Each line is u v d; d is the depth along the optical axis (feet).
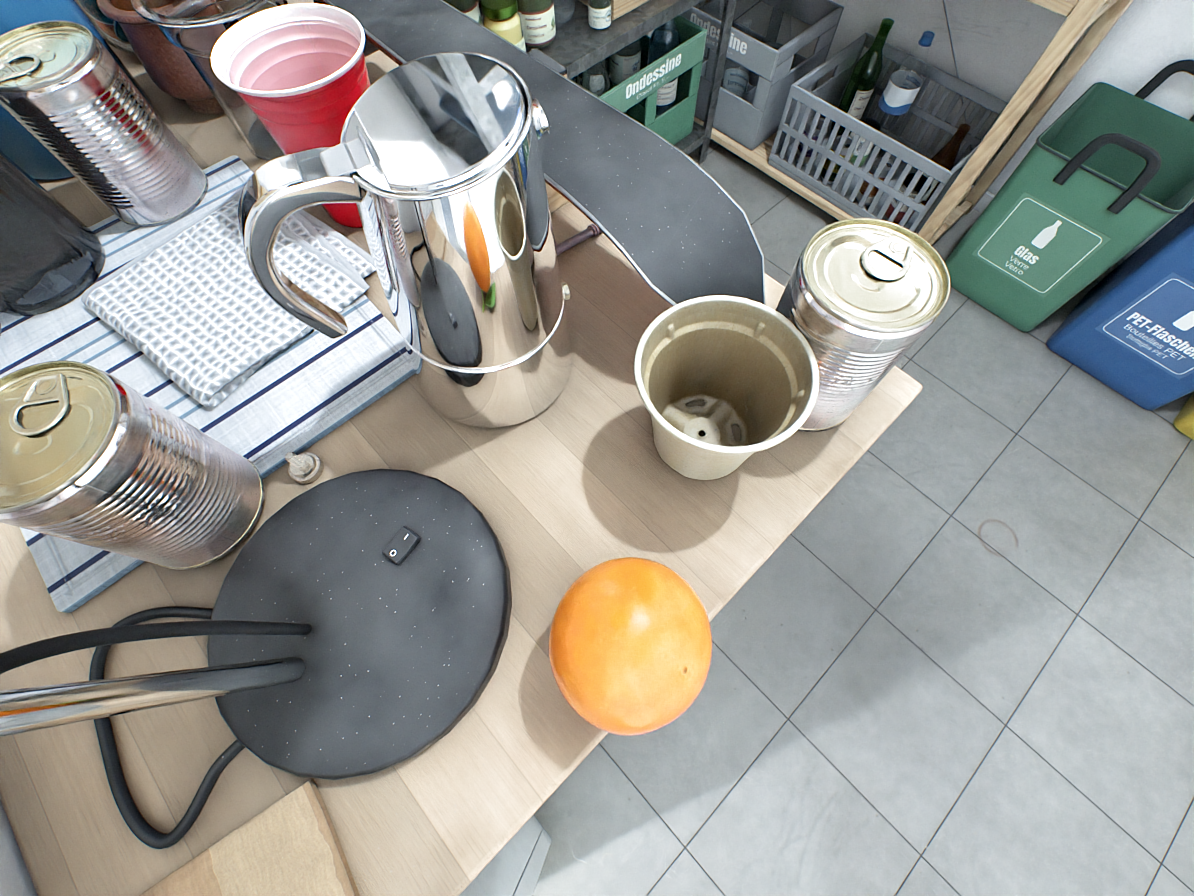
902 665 3.594
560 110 1.167
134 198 1.334
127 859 0.849
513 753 0.905
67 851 0.854
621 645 0.732
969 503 4.067
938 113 5.084
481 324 0.866
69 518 0.759
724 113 5.389
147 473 0.814
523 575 1.031
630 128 1.139
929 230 4.533
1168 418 4.354
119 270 1.301
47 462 0.745
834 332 0.868
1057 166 3.758
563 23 3.852
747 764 3.362
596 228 1.372
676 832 3.217
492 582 0.972
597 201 1.054
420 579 0.956
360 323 1.271
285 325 1.223
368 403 1.185
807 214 5.354
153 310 1.241
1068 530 3.971
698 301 0.959
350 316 1.280
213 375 1.158
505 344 0.927
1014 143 4.653
